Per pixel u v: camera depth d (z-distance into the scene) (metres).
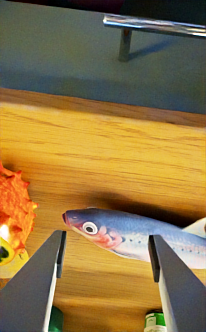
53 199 0.477
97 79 0.449
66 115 0.399
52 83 0.441
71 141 0.419
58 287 0.596
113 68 0.461
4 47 0.470
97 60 0.467
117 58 0.471
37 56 0.465
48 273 0.188
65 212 0.445
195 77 0.460
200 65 0.473
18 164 0.447
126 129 0.402
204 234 0.466
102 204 0.474
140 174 0.438
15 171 0.454
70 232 0.513
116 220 0.444
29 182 0.443
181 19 0.806
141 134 0.404
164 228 0.454
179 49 0.488
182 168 0.427
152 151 0.416
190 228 0.458
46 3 0.761
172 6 0.791
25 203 0.423
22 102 0.400
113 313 0.627
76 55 0.470
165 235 0.456
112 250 0.460
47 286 0.178
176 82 0.454
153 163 0.426
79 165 0.439
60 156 0.433
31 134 0.418
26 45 0.475
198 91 0.447
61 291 0.602
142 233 0.450
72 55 0.469
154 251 0.215
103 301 0.608
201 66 0.472
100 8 0.745
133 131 0.403
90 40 0.487
